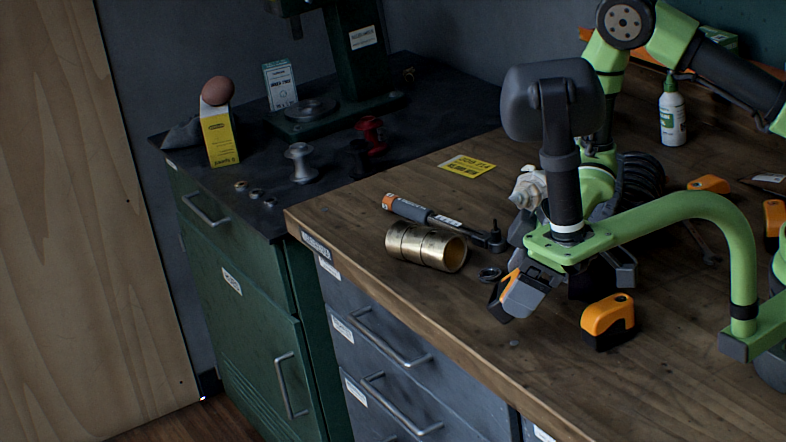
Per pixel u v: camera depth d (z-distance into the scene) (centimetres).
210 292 266.3
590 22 217.6
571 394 131.5
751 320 109.2
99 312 282.7
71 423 288.8
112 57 263.4
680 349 135.5
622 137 193.6
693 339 136.9
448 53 272.8
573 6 220.6
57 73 257.0
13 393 277.8
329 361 221.3
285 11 233.4
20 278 269.1
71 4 253.0
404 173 194.6
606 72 120.8
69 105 261.1
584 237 96.0
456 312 152.0
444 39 272.0
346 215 183.7
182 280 292.4
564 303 149.4
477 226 172.9
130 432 297.7
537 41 236.8
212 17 272.4
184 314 296.0
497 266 161.1
